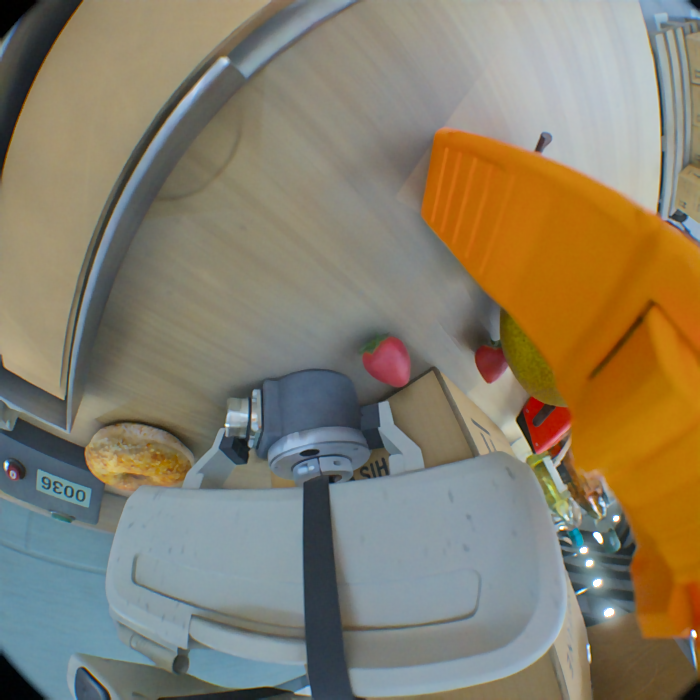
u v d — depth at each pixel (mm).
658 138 70
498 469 80
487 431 210
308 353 140
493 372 158
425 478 87
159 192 65
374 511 81
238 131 61
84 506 141
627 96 55
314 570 63
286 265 101
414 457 102
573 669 52
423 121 71
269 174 74
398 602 56
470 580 56
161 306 96
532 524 59
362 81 58
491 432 230
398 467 101
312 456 126
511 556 55
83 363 83
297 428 124
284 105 59
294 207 85
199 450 192
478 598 50
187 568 71
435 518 74
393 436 114
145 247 77
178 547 76
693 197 649
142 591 58
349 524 79
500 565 55
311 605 52
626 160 84
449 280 126
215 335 116
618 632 97
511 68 55
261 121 61
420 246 109
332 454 131
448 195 65
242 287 102
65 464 130
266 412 129
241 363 133
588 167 88
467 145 52
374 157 78
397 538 71
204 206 75
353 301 122
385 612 54
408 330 145
